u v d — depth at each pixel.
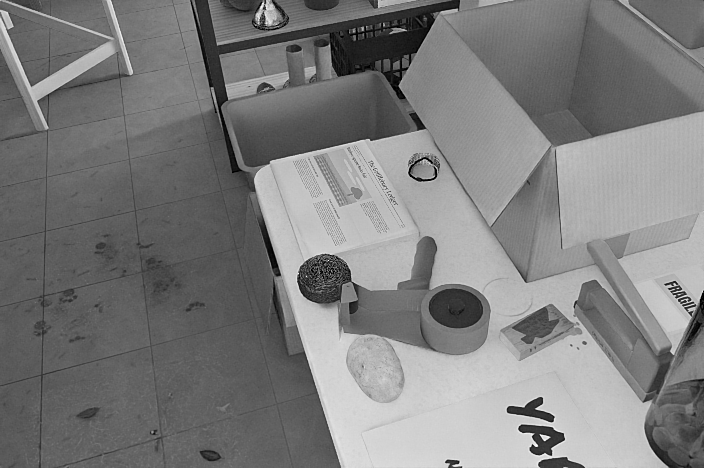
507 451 0.937
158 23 3.421
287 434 1.793
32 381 1.949
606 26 1.282
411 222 1.247
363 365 0.977
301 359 1.957
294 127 2.394
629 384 1.001
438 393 1.010
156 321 2.081
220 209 2.424
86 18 3.496
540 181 1.009
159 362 1.974
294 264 1.207
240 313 2.087
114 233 2.363
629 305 0.949
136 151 2.686
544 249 1.102
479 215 1.272
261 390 1.891
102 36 3.017
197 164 2.610
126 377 1.943
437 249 1.216
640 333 0.979
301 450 1.759
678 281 1.135
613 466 0.915
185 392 1.898
